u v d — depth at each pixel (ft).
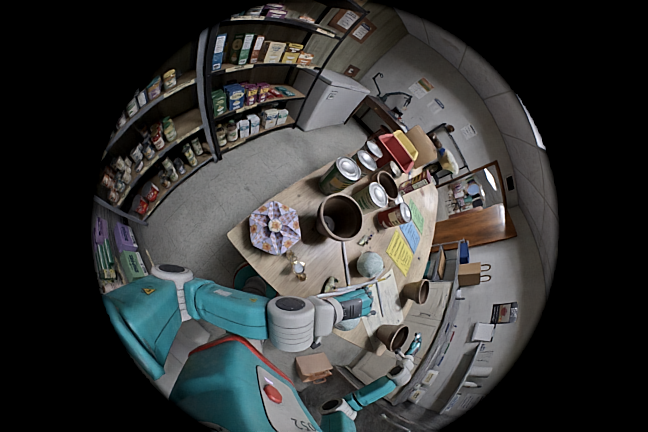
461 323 2.544
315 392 2.211
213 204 2.994
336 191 1.239
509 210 2.582
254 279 2.511
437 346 1.987
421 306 3.769
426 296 1.396
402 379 0.484
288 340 0.349
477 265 2.956
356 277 1.289
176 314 0.213
